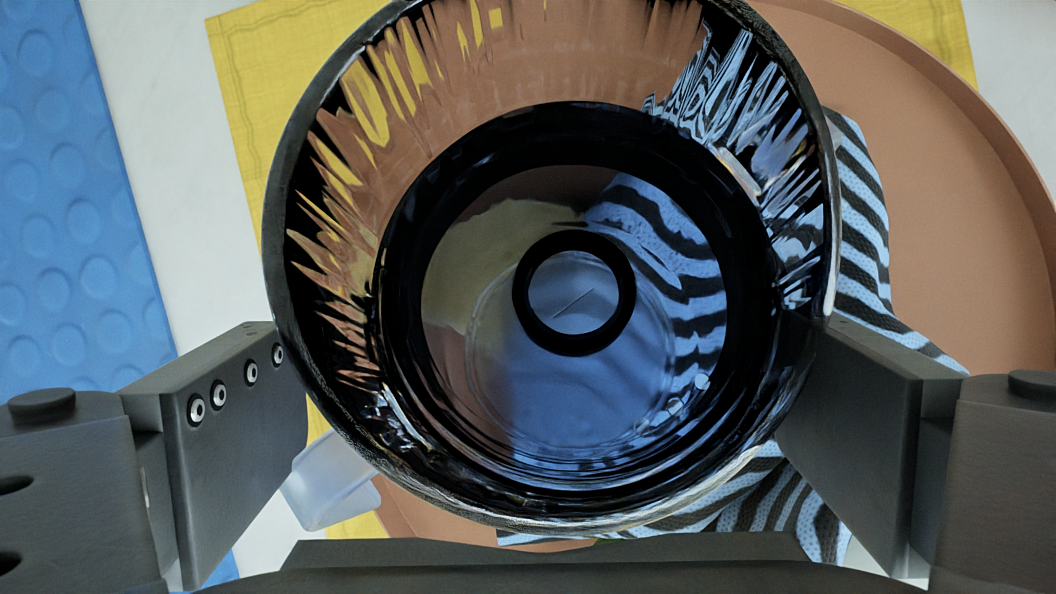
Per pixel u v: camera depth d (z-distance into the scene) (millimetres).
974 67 267
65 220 353
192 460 72
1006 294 269
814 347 91
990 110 249
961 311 273
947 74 254
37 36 348
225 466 80
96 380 358
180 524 72
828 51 275
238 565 354
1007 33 264
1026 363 270
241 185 335
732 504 250
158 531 69
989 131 260
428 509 327
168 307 349
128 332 351
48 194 354
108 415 60
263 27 325
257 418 89
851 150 261
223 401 79
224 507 79
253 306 340
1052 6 260
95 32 345
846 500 83
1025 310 268
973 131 267
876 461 75
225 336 92
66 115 348
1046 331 267
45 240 357
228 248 340
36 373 365
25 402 60
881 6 271
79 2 345
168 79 339
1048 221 254
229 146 335
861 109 274
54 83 348
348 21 316
